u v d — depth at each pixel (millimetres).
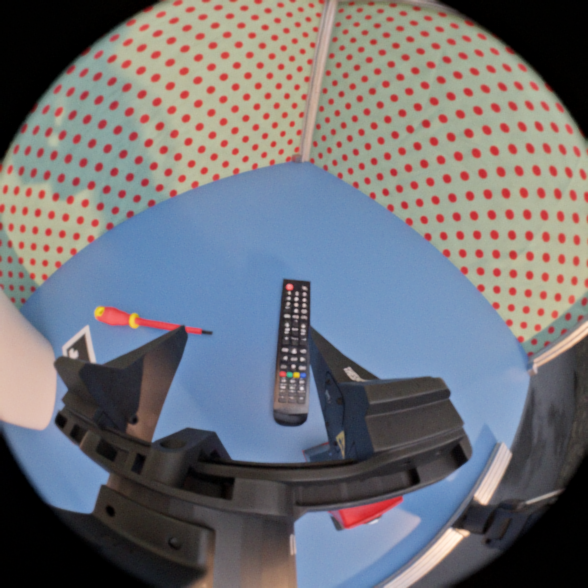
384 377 293
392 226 510
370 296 373
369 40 223
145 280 333
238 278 360
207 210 458
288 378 262
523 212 247
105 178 300
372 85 338
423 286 406
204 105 339
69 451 125
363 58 284
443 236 460
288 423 237
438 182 393
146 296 316
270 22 186
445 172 363
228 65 272
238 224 437
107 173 295
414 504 177
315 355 103
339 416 70
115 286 315
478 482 174
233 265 374
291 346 287
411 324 351
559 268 204
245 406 251
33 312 227
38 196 157
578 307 165
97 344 250
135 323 269
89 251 353
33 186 128
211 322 309
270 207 484
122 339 266
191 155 432
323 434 242
